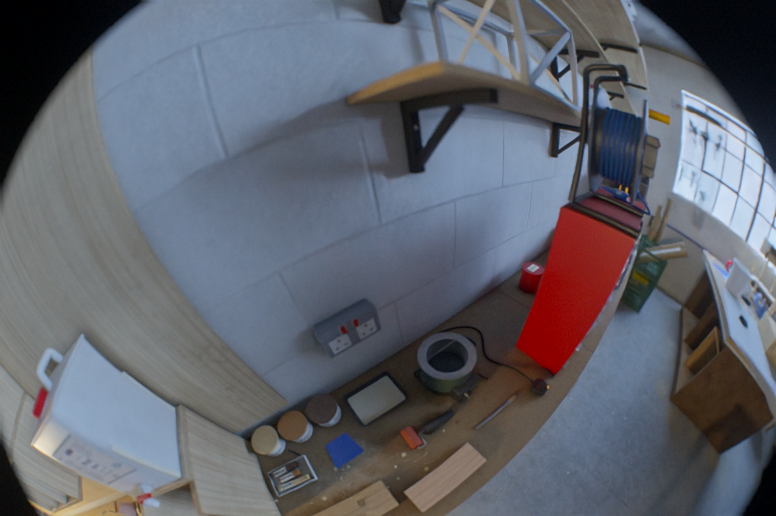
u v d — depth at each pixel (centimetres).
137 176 15.8
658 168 109.6
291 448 56.1
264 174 28.4
